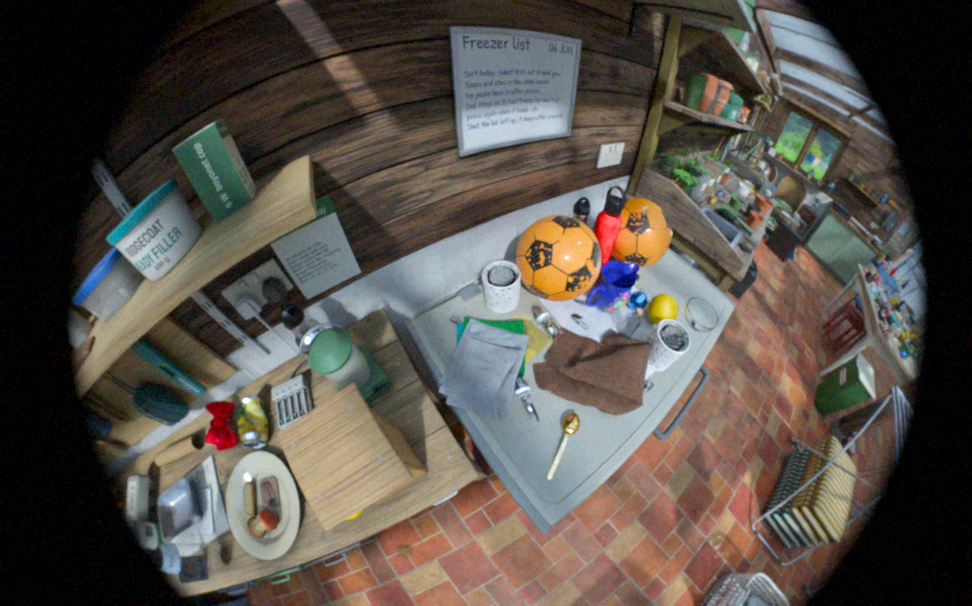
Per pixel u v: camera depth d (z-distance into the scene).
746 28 0.236
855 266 1.669
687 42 0.452
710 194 1.126
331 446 0.259
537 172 0.686
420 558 0.843
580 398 0.510
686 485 0.994
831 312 1.672
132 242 0.105
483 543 0.907
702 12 0.268
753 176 1.351
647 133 0.783
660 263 0.812
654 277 0.768
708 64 0.691
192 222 0.180
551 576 0.792
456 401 0.536
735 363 1.421
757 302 1.776
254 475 0.354
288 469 0.383
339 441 0.265
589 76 0.521
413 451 0.431
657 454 1.127
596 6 0.359
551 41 0.397
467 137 0.490
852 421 0.732
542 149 0.634
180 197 0.156
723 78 0.832
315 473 0.237
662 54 0.554
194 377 0.368
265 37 0.159
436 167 0.509
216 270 0.169
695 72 0.695
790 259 2.263
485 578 0.795
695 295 0.722
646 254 0.660
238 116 0.212
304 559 0.272
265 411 0.441
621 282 0.668
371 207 0.483
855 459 0.683
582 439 0.483
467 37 0.324
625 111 0.685
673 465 1.076
